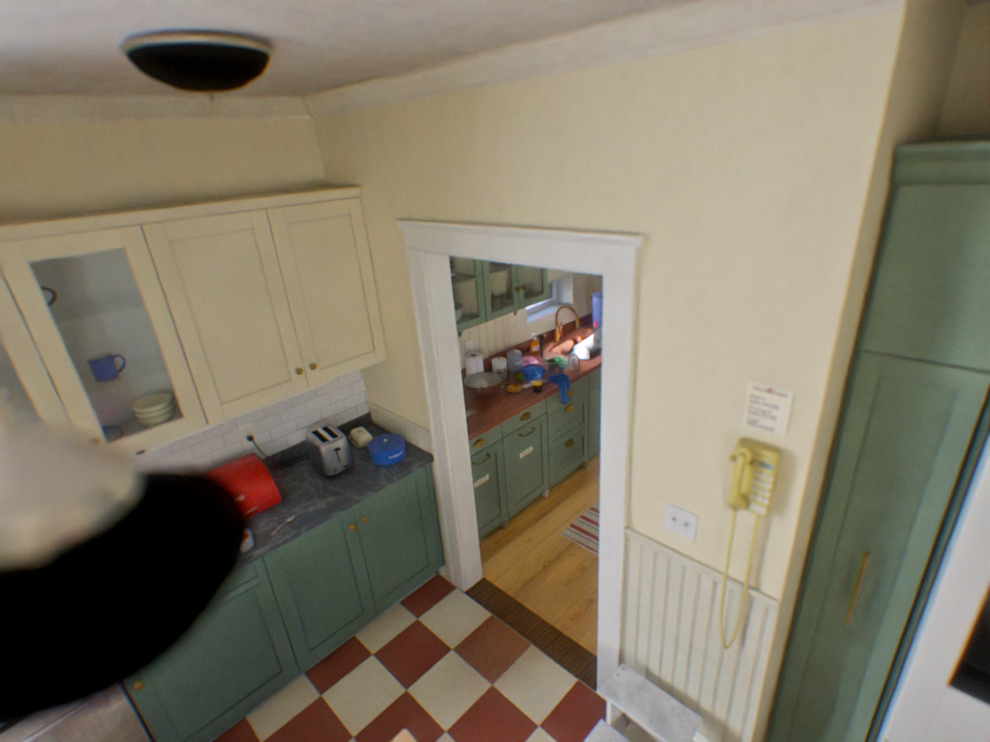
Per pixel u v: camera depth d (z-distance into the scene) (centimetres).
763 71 121.4
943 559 150.5
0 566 34.1
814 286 129.1
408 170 221.9
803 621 187.5
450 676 265.0
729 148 131.9
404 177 225.4
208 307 216.3
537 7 117.3
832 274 125.5
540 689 255.6
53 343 182.5
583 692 252.8
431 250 226.0
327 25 120.0
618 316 170.3
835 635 181.5
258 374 238.3
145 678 207.3
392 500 280.3
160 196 222.0
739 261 139.6
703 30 124.7
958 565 129.3
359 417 320.4
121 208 213.4
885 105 108.9
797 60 116.2
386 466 280.6
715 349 152.7
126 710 203.6
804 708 200.9
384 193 239.2
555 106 162.5
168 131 218.5
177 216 199.7
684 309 155.3
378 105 219.9
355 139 240.7
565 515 374.0
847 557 169.2
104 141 204.5
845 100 112.7
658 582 200.5
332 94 230.2
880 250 136.8
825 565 174.5
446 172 206.2
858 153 114.3
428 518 302.9
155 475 44.7
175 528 39.6
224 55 121.1
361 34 131.1
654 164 146.8
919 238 128.8
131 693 204.7
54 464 35.9
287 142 253.6
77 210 203.7
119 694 200.2
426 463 286.1
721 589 180.4
